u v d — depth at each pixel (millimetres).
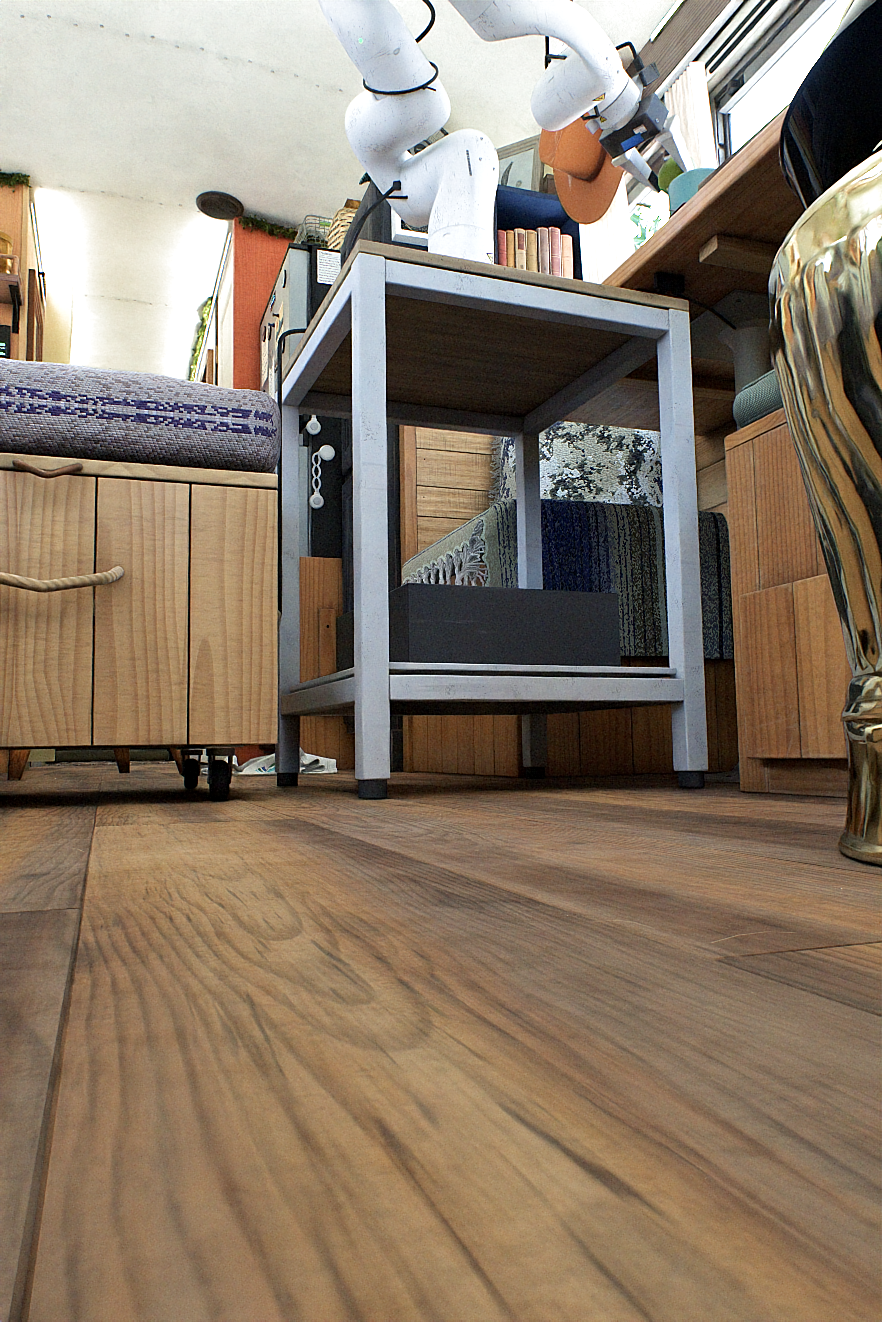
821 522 460
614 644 1232
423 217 1435
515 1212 110
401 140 1346
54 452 991
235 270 3320
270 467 1071
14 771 2002
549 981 219
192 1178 120
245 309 3319
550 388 1498
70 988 221
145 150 3002
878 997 200
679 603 1196
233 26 2484
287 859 473
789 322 447
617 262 2303
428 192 1391
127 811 885
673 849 492
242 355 3300
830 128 443
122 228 3448
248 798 1098
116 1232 107
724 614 1796
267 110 2798
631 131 1486
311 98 2732
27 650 956
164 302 4014
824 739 921
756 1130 132
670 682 1178
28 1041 179
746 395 1073
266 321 3170
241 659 1024
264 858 479
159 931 287
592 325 1209
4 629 950
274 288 3037
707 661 1794
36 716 953
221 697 1013
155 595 1001
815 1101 143
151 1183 119
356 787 1374
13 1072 161
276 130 2883
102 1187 118
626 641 1720
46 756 3512
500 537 1673
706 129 1977
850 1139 129
